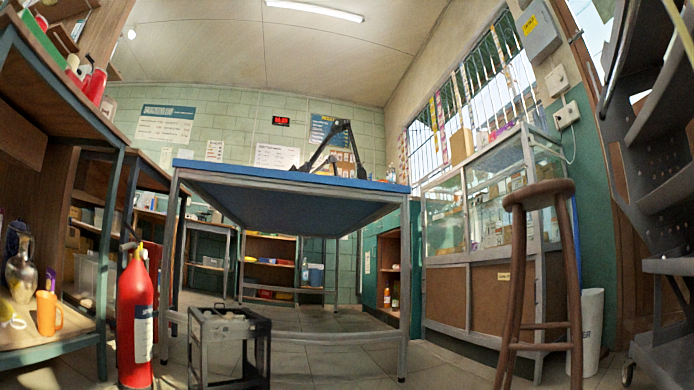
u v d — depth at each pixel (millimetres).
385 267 2389
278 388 840
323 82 3590
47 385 217
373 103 3999
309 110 3777
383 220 2293
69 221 2001
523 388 597
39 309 240
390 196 1122
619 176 547
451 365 1019
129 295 537
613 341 442
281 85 3674
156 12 2156
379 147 3887
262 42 2861
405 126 3342
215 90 3522
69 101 349
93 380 397
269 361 712
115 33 764
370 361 1202
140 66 2936
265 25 2616
